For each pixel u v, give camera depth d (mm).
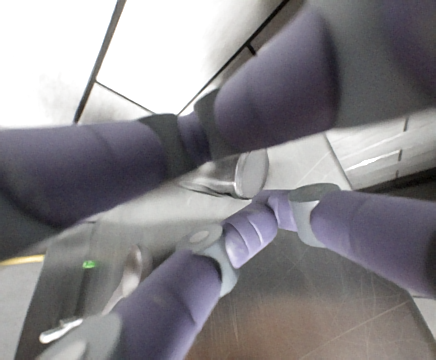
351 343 115
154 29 166
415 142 442
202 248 56
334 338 121
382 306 110
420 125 376
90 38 167
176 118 54
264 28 179
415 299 670
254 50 196
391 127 367
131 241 383
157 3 151
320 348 125
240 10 162
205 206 243
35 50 171
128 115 249
